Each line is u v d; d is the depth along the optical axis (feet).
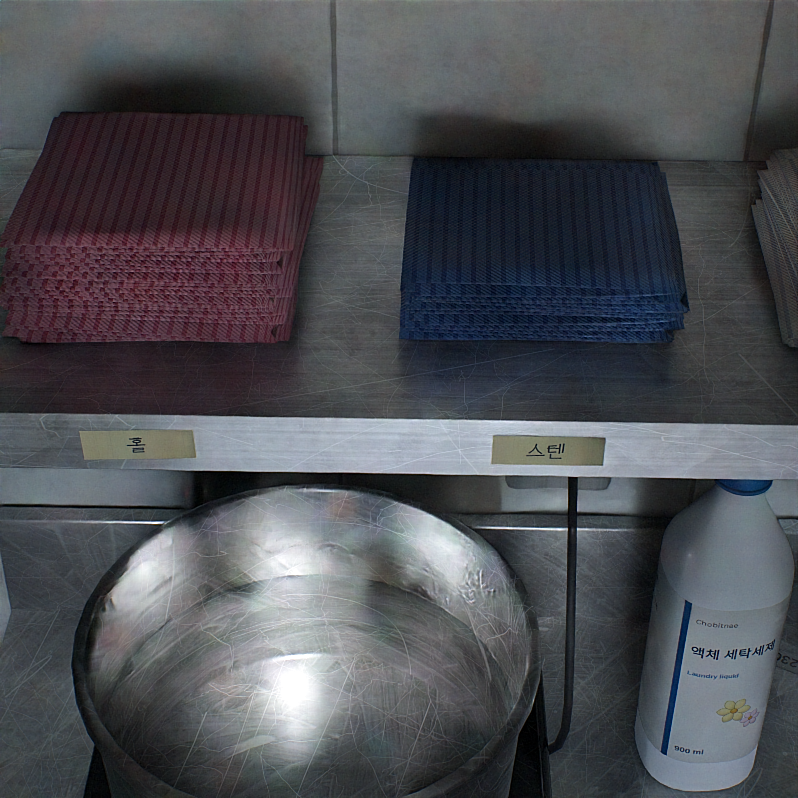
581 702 3.728
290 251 2.722
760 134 3.195
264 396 2.588
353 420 2.548
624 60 3.101
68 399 2.576
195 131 2.885
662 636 3.322
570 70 3.114
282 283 2.645
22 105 3.172
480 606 3.081
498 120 3.181
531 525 3.767
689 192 3.114
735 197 3.101
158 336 2.659
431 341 2.714
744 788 3.539
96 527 3.774
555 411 2.566
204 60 3.109
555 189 2.885
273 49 3.094
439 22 3.056
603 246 2.739
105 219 2.643
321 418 2.548
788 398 2.601
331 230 2.989
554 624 3.924
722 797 3.519
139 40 3.085
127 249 2.592
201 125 2.903
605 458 2.591
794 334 2.714
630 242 2.751
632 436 2.563
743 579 3.147
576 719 3.687
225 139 2.863
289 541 3.204
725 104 3.156
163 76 3.131
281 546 3.207
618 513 3.810
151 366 2.648
